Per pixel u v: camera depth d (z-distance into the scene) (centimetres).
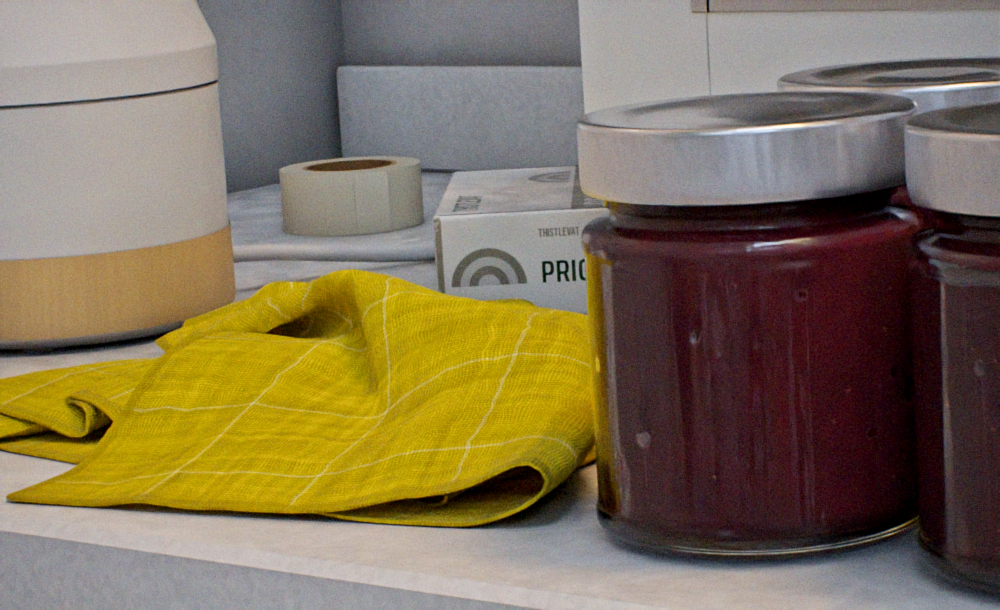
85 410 75.9
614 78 83.0
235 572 64.2
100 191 90.1
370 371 74.4
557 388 68.1
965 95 64.5
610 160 60.0
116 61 89.7
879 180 59.4
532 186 98.3
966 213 55.1
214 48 94.1
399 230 114.6
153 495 68.6
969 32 75.8
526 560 61.8
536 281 92.1
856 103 62.6
